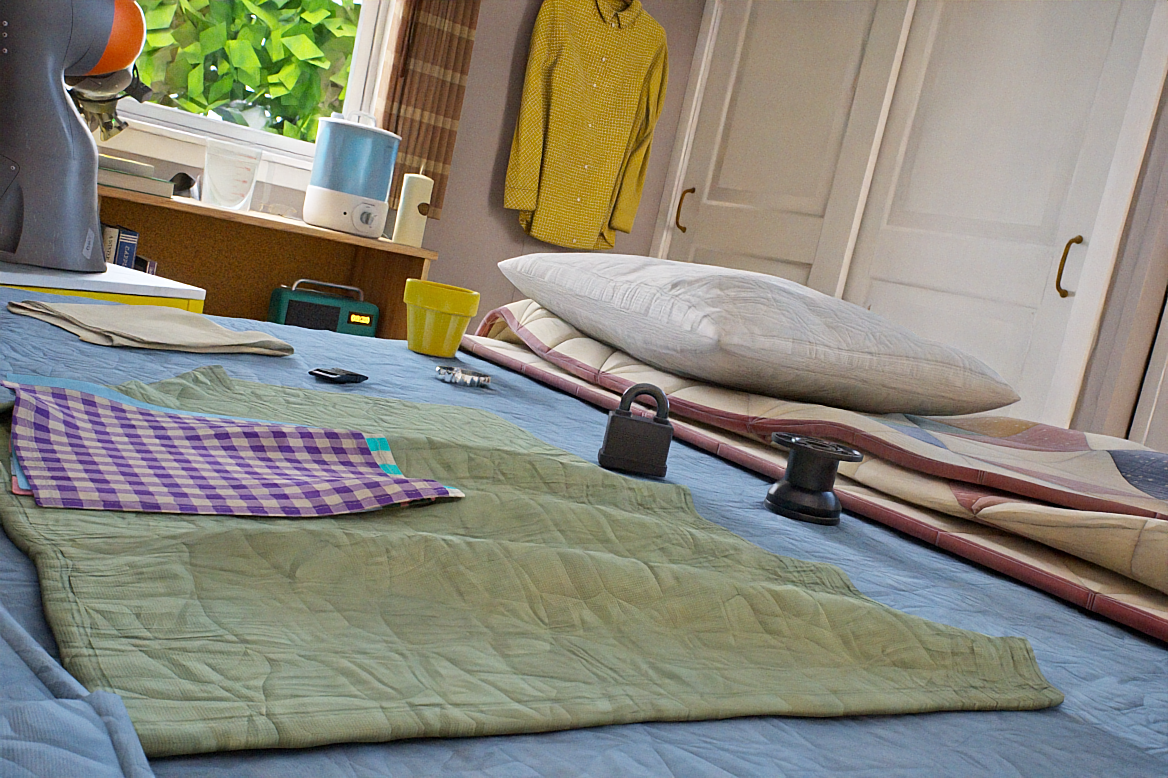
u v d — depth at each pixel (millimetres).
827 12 3281
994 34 2898
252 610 491
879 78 3111
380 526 659
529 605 557
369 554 555
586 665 511
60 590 469
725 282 1377
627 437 1009
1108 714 637
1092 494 1083
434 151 3063
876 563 883
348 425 935
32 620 453
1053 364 2685
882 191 3109
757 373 1285
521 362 1578
